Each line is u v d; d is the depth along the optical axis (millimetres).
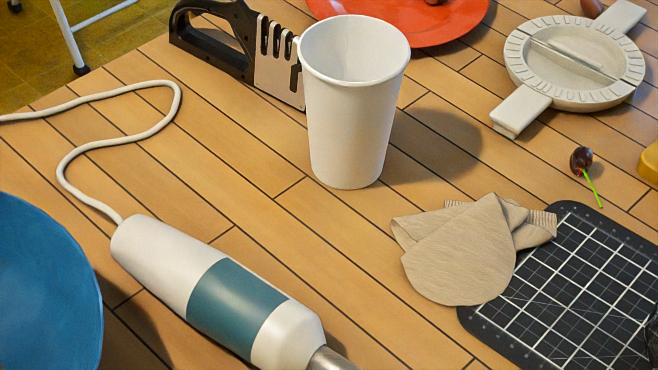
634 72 872
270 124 838
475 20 931
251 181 786
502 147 825
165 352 663
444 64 907
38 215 636
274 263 724
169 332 675
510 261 720
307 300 699
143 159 802
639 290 711
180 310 652
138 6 2484
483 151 821
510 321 687
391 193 781
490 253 717
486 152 820
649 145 833
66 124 830
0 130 822
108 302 693
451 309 697
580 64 883
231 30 936
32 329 643
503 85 887
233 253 730
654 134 843
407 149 820
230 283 638
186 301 645
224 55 886
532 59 901
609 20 931
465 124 846
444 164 808
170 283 652
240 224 752
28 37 2375
